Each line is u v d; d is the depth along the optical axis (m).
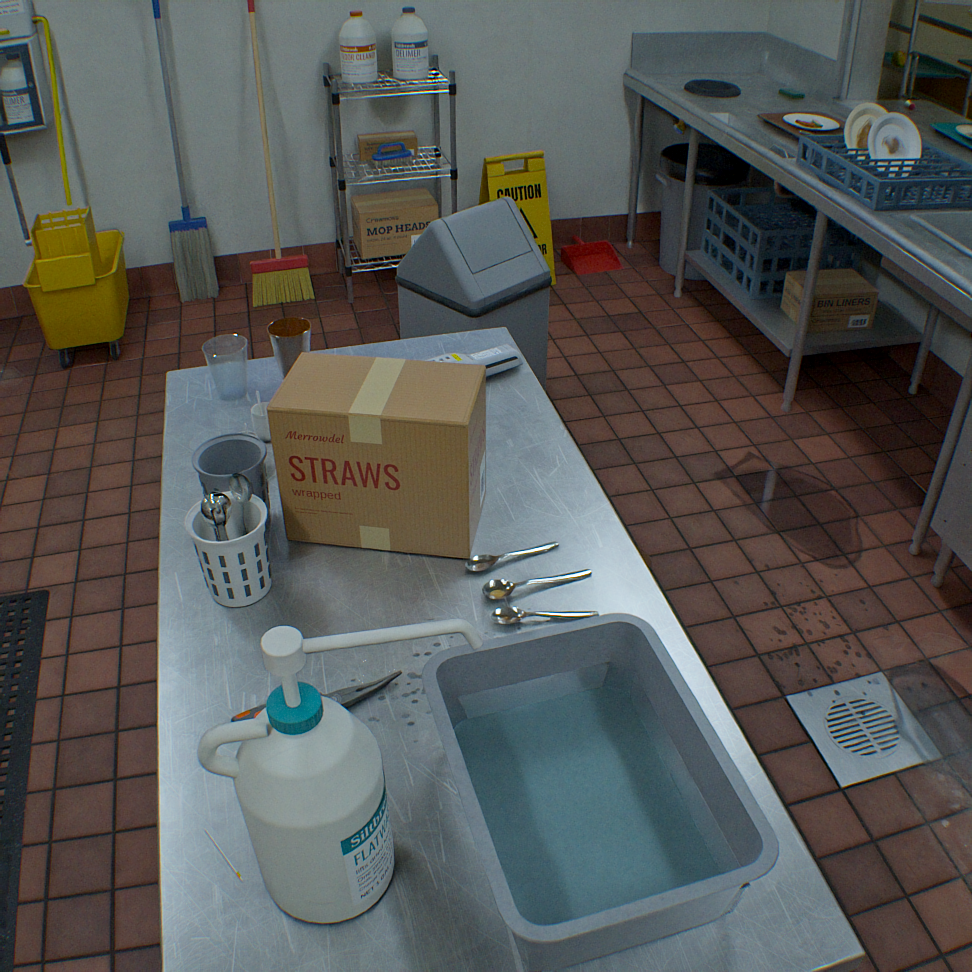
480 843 0.933
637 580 1.441
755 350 3.910
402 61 3.789
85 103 3.789
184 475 1.662
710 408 3.540
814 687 2.437
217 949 0.963
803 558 2.851
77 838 2.062
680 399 3.590
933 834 2.059
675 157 4.422
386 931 0.987
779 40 4.195
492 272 2.833
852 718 2.348
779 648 2.553
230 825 1.092
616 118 4.443
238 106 3.977
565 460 1.694
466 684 1.169
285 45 3.874
